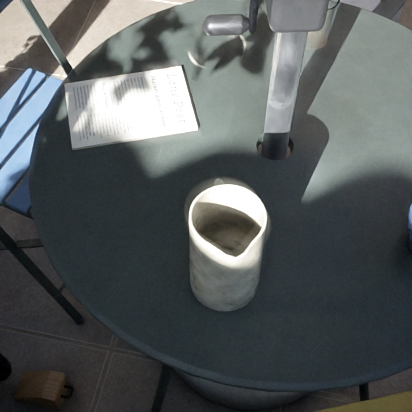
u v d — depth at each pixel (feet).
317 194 3.168
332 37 3.810
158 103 3.498
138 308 2.832
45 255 5.695
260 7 3.971
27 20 7.480
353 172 3.242
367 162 3.277
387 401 3.452
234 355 2.705
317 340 2.738
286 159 3.286
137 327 2.781
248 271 2.557
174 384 5.024
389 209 3.113
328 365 2.676
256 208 2.538
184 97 3.521
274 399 4.724
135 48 3.775
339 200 3.146
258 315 2.807
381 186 3.191
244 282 2.619
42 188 3.207
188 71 3.662
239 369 2.670
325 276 2.911
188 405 4.931
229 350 2.717
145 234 3.048
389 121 3.432
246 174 3.243
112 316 2.812
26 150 4.464
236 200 2.596
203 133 3.399
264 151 3.321
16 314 5.376
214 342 2.738
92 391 5.000
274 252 2.985
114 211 3.124
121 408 4.923
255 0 2.505
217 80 3.619
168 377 4.271
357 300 2.842
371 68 3.659
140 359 5.142
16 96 4.757
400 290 2.867
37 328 5.303
